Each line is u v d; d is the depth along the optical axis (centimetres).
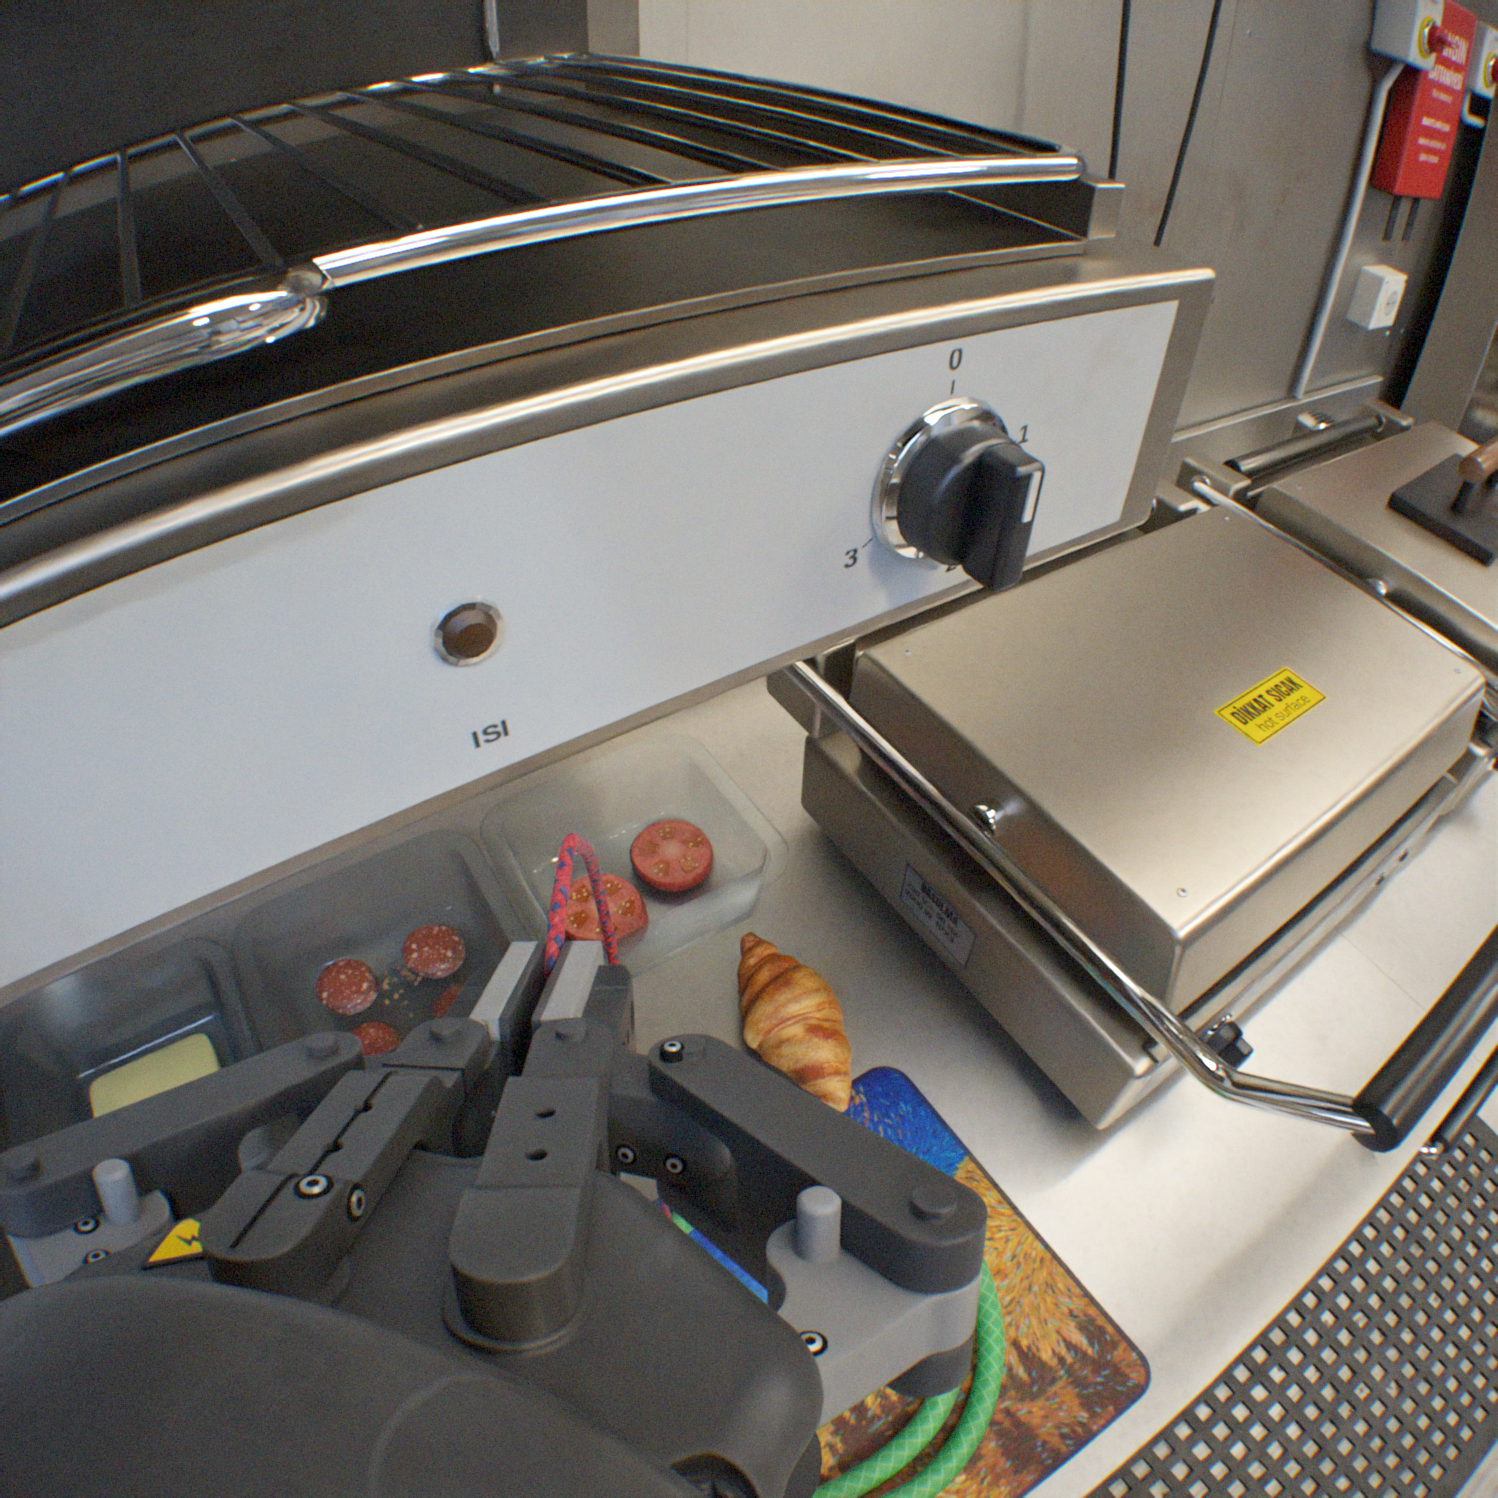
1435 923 67.2
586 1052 13.4
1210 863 46.5
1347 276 107.9
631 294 17.6
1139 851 47.0
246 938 64.0
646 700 20.9
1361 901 68.8
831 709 58.0
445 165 18.2
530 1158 10.2
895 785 62.9
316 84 33.5
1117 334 22.0
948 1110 57.1
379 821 18.6
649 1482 5.2
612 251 19.8
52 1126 52.0
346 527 14.3
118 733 13.9
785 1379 7.7
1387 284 107.4
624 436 16.3
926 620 67.7
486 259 19.5
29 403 7.6
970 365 19.9
